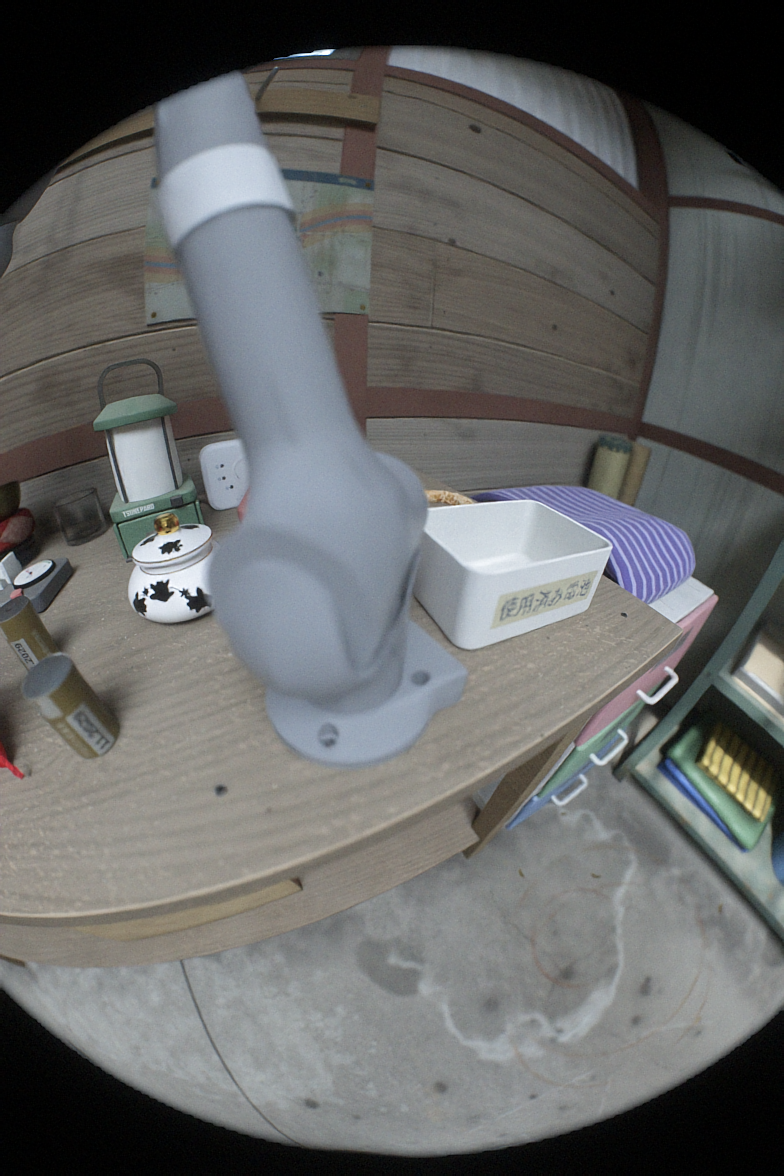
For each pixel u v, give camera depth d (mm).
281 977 476
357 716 173
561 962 507
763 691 513
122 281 275
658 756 865
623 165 412
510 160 343
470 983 489
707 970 369
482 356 617
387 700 181
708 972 362
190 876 113
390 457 170
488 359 627
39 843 99
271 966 494
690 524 932
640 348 791
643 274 627
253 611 99
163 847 121
